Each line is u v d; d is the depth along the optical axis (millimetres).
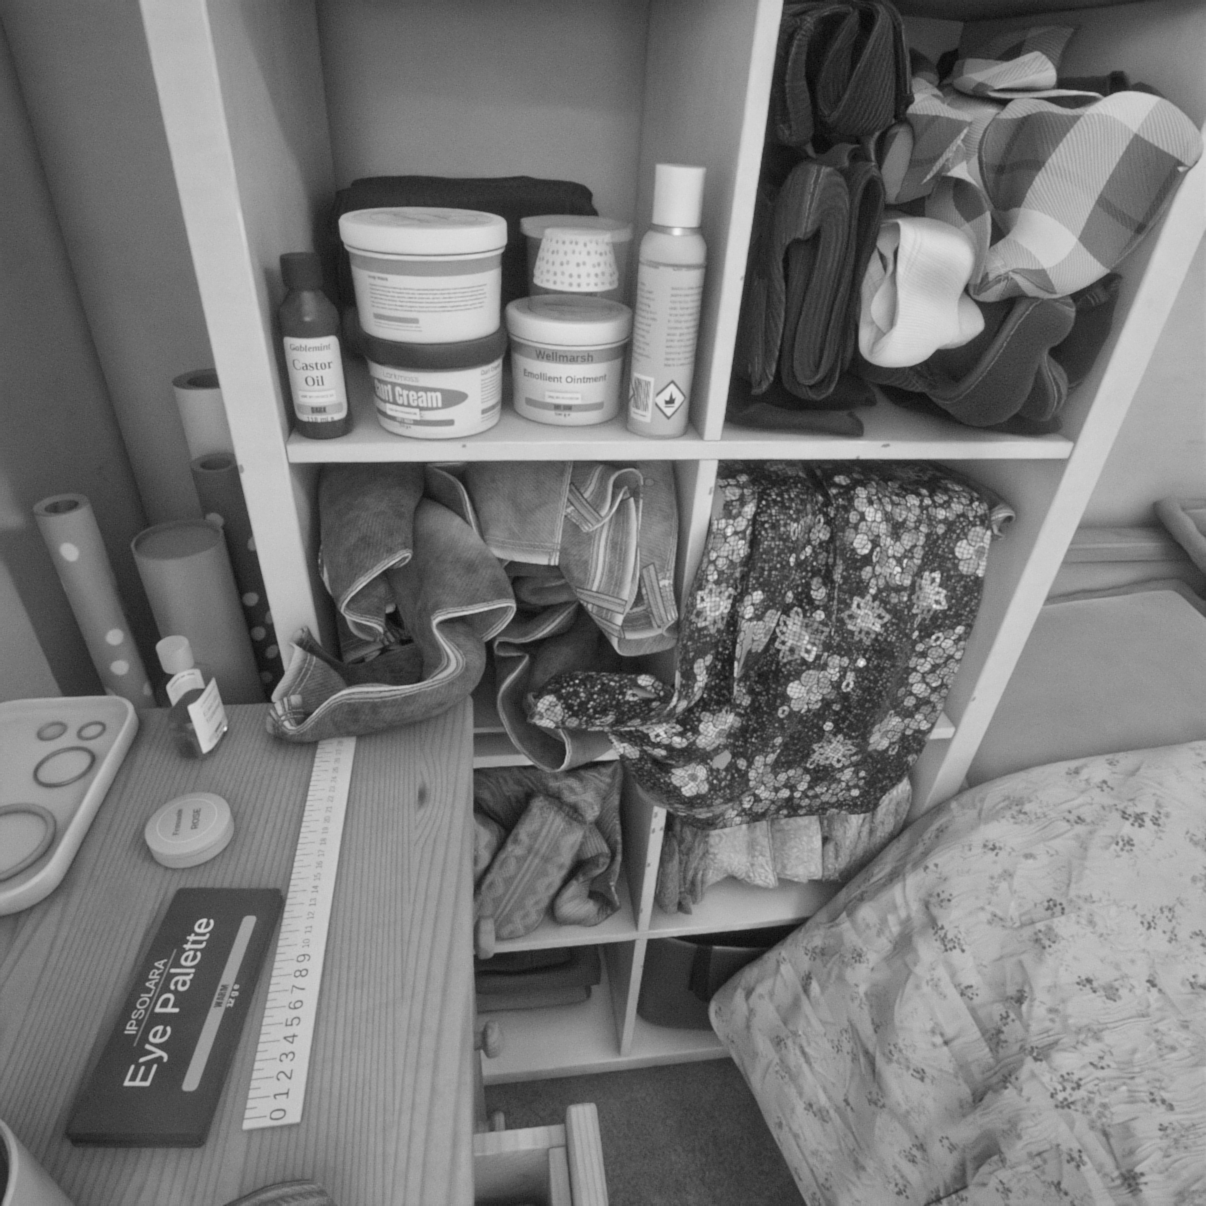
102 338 893
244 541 794
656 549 697
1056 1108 686
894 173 554
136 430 959
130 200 819
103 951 468
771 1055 989
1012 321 555
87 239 834
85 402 871
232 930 470
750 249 599
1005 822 834
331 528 629
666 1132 1167
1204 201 570
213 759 607
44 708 626
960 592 764
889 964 863
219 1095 401
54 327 809
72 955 464
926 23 823
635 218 899
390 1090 412
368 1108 404
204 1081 396
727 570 694
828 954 942
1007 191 553
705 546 676
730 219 542
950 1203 777
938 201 560
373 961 474
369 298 555
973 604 772
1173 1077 655
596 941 1025
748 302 602
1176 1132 624
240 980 444
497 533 715
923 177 507
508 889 941
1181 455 1195
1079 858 778
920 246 523
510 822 968
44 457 786
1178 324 1066
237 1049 425
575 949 1226
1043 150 520
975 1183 754
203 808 543
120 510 951
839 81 497
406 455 606
